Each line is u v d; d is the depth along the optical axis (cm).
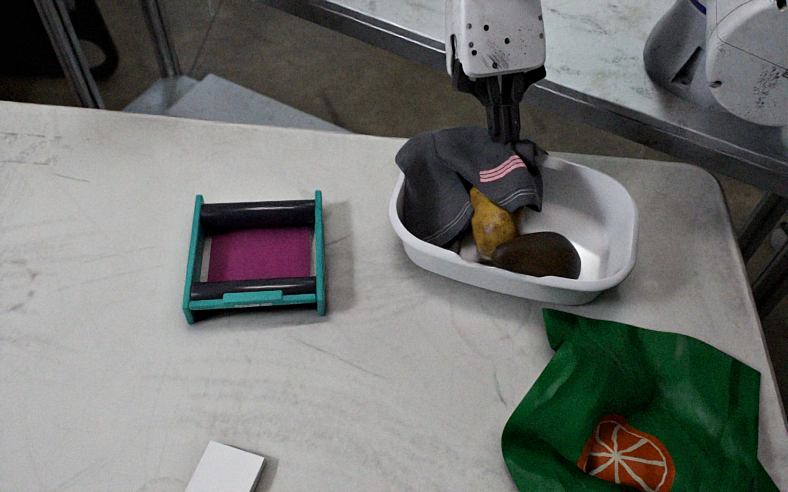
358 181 85.0
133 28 221.5
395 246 78.9
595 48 98.6
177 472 61.9
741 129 89.2
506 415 66.7
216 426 64.7
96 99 163.1
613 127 94.4
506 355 70.8
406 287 75.4
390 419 65.9
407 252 76.4
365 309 73.4
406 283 75.7
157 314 71.9
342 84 209.7
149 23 172.3
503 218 72.9
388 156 87.9
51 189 81.7
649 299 76.0
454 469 63.2
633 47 99.1
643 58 97.6
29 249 76.2
